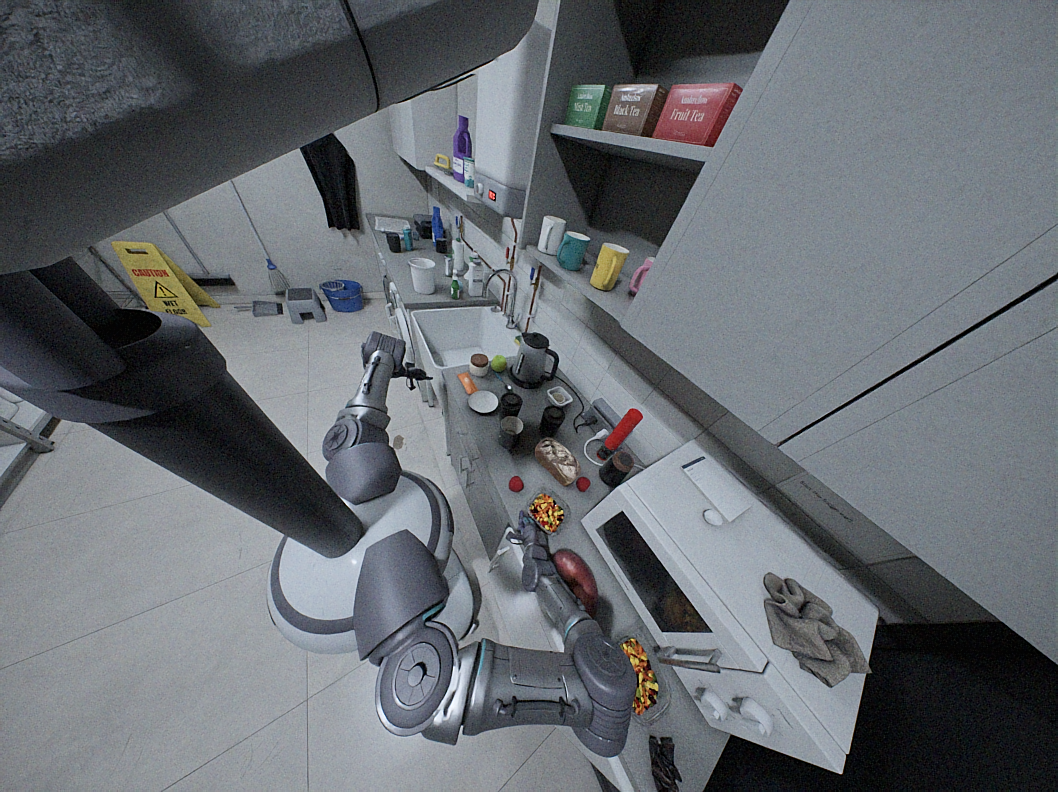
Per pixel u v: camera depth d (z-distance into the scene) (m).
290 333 2.298
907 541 0.300
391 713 0.242
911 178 0.248
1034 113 0.197
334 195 2.228
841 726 0.355
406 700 0.247
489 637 1.160
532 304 1.339
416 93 0.079
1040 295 0.210
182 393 0.116
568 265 0.748
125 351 0.101
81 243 0.052
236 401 0.144
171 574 1.080
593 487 0.848
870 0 0.244
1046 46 0.189
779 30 0.296
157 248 1.834
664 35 0.614
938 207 0.239
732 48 0.521
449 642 0.289
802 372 0.346
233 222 2.074
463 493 1.609
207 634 0.986
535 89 0.740
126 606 0.989
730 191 0.367
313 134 0.066
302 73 0.056
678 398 0.799
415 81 0.072
